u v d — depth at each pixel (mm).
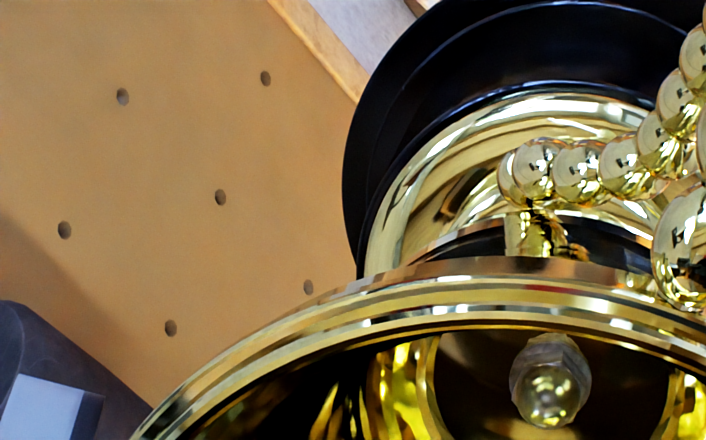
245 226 567
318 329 109
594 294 107
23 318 391
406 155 222
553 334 185
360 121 276
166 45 546
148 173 531
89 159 511
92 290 504
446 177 217
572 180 161
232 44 574
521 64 231
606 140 212
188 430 111
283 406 126
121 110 525
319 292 595
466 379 188
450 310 106
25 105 492
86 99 513
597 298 107
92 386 395
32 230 487
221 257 555
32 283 485
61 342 395
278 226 582
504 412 188
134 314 518
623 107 213
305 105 603
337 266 606
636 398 185
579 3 258
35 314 396
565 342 185
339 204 612
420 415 187
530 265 114
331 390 162
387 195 220
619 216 209
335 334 108
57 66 505
